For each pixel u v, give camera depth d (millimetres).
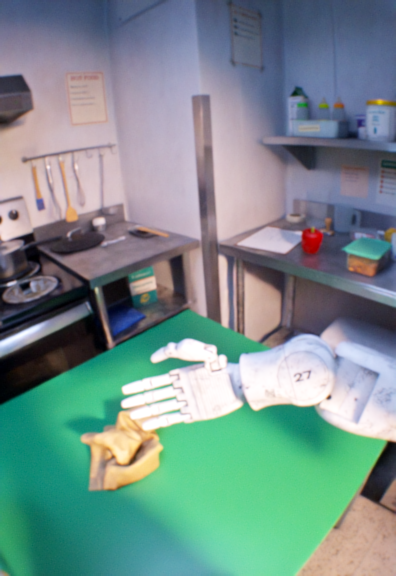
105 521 531
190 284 1493
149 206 1617
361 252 973
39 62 1196
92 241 1419
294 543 478
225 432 735
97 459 652
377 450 638
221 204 1380
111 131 1578
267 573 433
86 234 1479
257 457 664
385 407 326
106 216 1698
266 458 659
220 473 633
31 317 938
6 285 1080
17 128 1242
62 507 552
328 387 353
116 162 1657
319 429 717
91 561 454
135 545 489
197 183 1313
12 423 755
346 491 561
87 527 517
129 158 1596
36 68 1198
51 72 1253
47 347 1008
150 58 1226
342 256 1157
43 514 532
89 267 1184
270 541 488
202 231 1398
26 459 655
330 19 1153
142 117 1407
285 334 1859
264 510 547
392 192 1303
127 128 1518
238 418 772
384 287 922
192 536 506
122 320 1404
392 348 1202
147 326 1378
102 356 1022
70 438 722
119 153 1641
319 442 683
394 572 820
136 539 500
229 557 466
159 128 1354
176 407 457
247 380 392
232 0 1067
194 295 1611
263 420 760
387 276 988
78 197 1568
